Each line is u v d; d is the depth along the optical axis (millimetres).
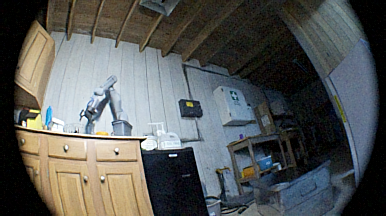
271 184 849
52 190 585
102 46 2042
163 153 1259
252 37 2880
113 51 2128
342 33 1370
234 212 1505
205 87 2927
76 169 777
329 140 3906
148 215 904
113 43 2188
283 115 3971
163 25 2273
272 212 803
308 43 1850
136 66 2261
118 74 2023
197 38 2601
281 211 655
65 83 1493
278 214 672
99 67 1883
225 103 2715
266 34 2846
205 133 2432
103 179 843
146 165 1128
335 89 809
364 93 547
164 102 2266
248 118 2866
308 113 5062
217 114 2776
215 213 1442
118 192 880
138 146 1156
